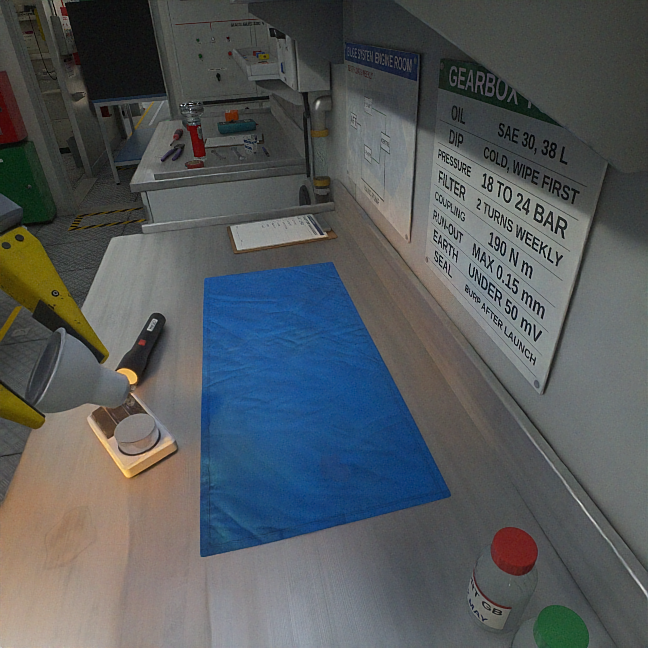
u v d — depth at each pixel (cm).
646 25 24.3
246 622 40.4
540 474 45.2
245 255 102.3
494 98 45.0
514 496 49.7
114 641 39.4
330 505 49.8
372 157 86.8
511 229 45.9
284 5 89.0
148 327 75.0
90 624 40.6
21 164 340.4
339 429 58.8
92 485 53.3
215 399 64.4
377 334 75.6
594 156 33.6
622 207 32.6
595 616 39.3
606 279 35.2
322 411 61.6
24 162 340.2
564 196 37.5
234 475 53.7
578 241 36.8
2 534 48.2
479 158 49.6
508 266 47.4
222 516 49.3
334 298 85.4
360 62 84.8
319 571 44.0
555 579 42.2
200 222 116.4
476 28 22.8
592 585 39.3
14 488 53.2
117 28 382.8
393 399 62.9
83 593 42.9
